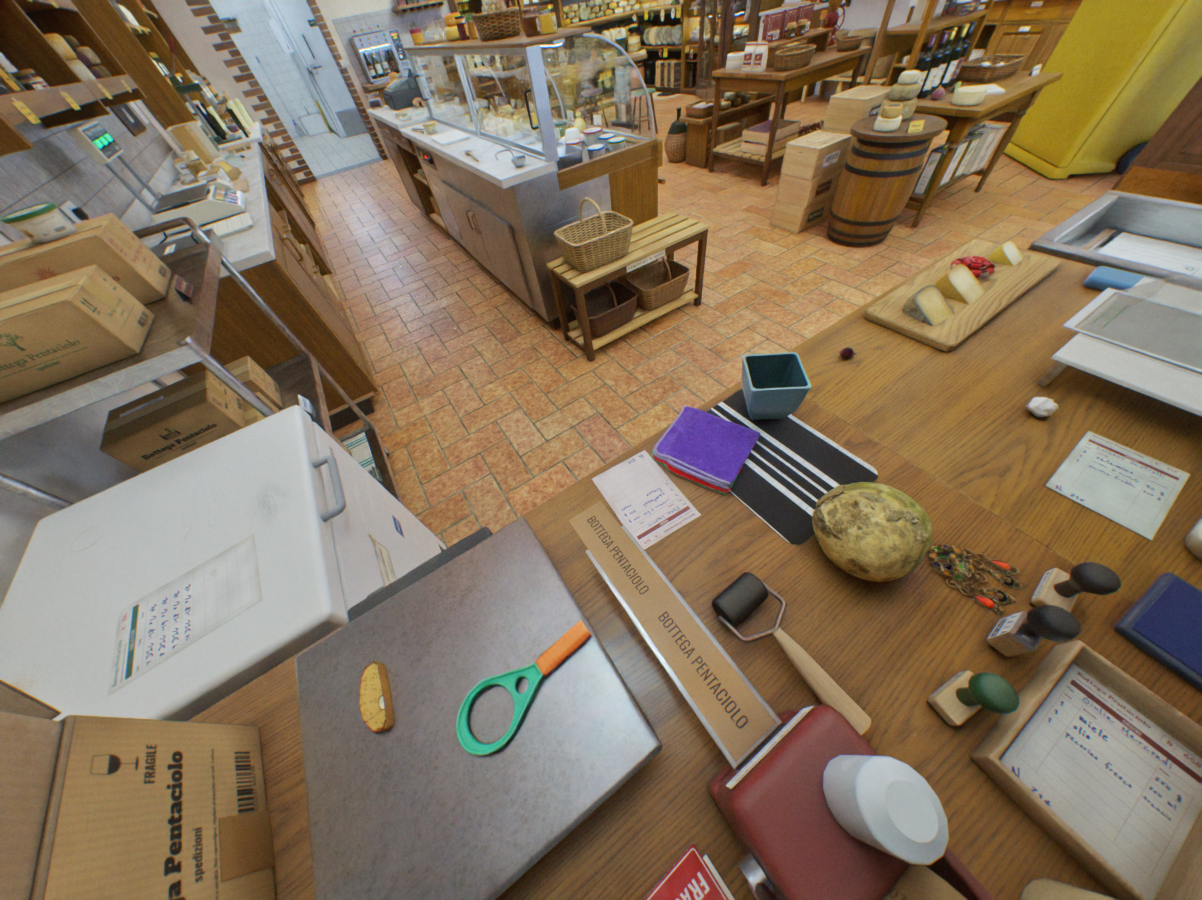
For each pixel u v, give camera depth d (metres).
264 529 0.685
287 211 2.877
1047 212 2.653
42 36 1.539
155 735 0.350
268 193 2.752
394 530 1.069
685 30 6.013
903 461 0.568
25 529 0.816
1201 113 2.222
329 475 0.863
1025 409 0.598
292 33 6.840
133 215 1.921
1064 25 3.272
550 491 1.693
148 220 2.039
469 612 0.433
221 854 0.339
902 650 0.421
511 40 1.669
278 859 0.376
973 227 2.647
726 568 0.501
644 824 0.360
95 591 0.646
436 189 3.088
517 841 0.310
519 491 1.714
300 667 0.418
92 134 1.589
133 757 0.325
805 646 0.435
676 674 0.369
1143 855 0.307
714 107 3.567
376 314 2.933
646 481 0.601
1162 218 0.954
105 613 0.617
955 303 0.754
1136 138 2.714
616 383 2.088
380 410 2.197
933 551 0.473
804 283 2.471
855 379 0.684
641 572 0.436
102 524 0.742
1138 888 0.297
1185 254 0.920
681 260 2.870
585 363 2.232
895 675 0.407
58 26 2.069
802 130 3.674
